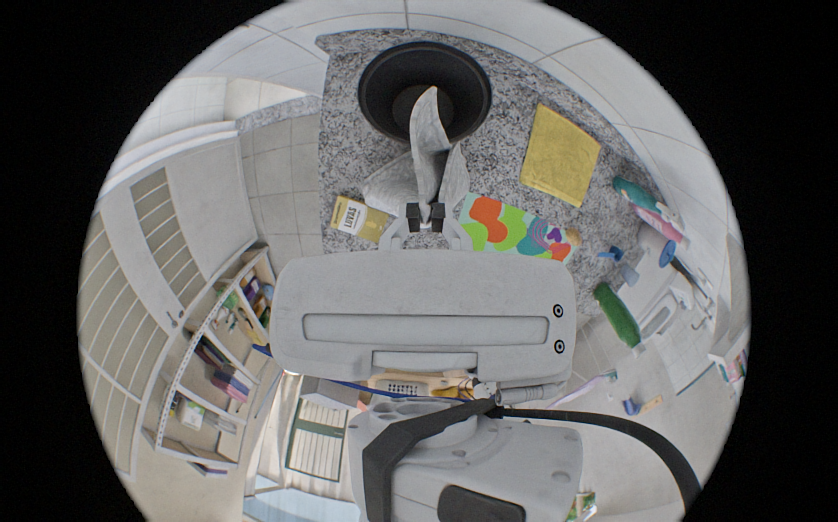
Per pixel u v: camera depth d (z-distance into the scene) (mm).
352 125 228
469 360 85
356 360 88
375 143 261
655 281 457
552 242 393
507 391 98
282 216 1124
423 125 122
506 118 201
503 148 252
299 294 103
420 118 106
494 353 90
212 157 437
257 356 1694
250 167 768
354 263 104
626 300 686
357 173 306
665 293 401
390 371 1388
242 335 1424
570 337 88
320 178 306
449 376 922
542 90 120
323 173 298
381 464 54
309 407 3090
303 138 721
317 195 1043
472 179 311
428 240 425
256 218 1093
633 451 705
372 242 430
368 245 436
